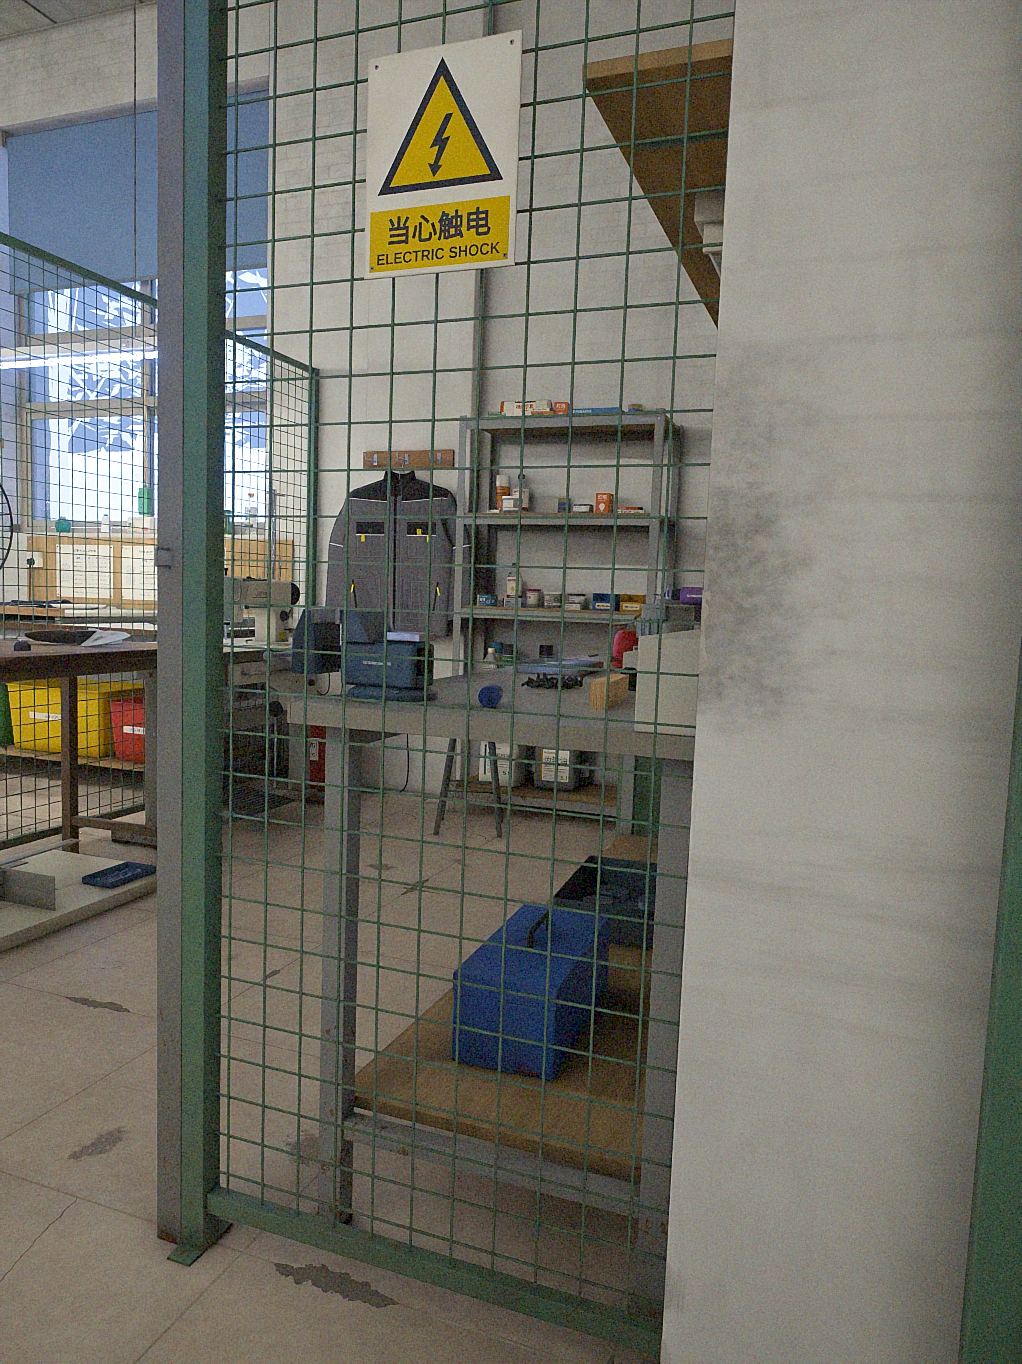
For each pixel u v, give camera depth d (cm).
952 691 75.3
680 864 121.9
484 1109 145.1
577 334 433.6
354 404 477.2
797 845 80.5
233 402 128.8
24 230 551.2
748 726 81.2
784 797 80.6
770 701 80.4
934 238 73.3
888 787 77.6
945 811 76.2
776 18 76.2
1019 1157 72.0
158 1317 127.7
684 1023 85.3
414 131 114.1
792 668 79.6
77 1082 186.7
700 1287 86.7
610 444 432.0
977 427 73.3
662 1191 126.2
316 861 344.1
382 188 116.2
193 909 135.7
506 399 448.2
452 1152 125.5
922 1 72.4
